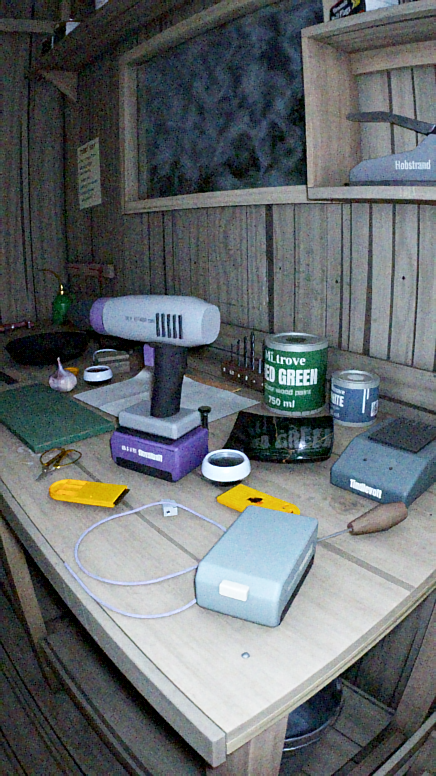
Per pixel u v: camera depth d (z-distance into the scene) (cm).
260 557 40.0
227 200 104.2
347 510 55.0
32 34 144.9
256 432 74.9
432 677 75.1
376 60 67.1
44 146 161.8
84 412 83.6
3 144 152.2
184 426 62.8
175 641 36.7
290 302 97.8
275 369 82.7
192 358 119.6
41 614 111.7
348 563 45.8
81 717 111.3
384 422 66.1
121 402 90.3
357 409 77.0
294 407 82.9
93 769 94.4
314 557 46.0
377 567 44.7
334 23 59.3
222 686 32.0
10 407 86.2
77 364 117.2
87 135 151.0
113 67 131.1
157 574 45.3
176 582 44.2
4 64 142.7
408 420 65.0
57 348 132.5
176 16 104.4
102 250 155.5
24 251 167.8
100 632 39.4
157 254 131.4
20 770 90.5
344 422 78.4
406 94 66.9
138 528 53.0
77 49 126.2
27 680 122.6
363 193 64.7
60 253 176.6
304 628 37.7
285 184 152.9
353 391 76.3
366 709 89.1
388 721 84.7
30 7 140.2
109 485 59.3
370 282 82.2
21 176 159.8
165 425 61.8
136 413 64.9
